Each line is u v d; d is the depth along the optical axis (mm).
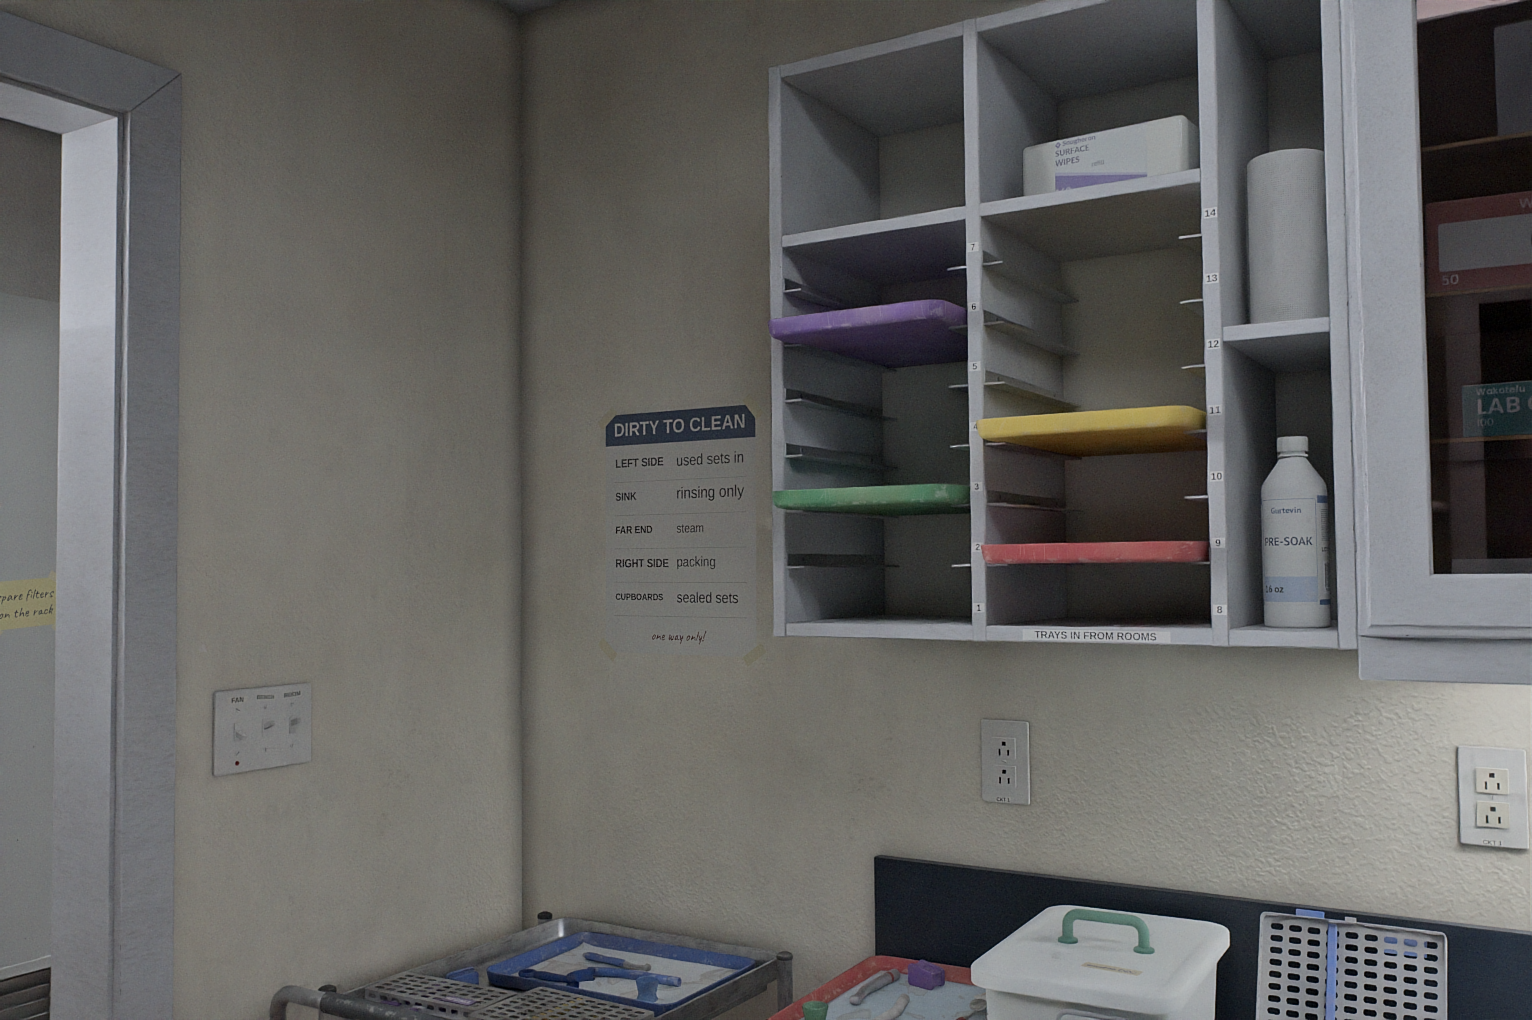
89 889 1698
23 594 2781
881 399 1973
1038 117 1778
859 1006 1739
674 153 2203
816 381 1806
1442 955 1544
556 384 2321
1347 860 1630
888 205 1983
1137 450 1707
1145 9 1541
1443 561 1579
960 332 1635
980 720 1888
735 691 2106
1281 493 1449
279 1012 1743
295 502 1941
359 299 2055
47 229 2991
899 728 1954
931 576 1927
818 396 1806
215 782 1814
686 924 2141
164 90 1761
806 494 1637
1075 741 1814
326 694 1978
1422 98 1607
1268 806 1681
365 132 2076
